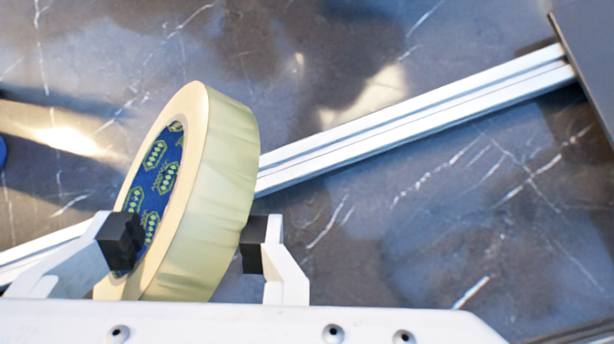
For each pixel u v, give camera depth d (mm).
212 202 137
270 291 120
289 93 359
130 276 152
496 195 319
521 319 305
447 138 330
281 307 107
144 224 213
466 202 322
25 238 386
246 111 173
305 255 338
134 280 146
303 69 359
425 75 340
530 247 310
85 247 136
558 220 309
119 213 150
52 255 133
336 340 97
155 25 390
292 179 318
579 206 308
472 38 337
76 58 401
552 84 294
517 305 306
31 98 404
